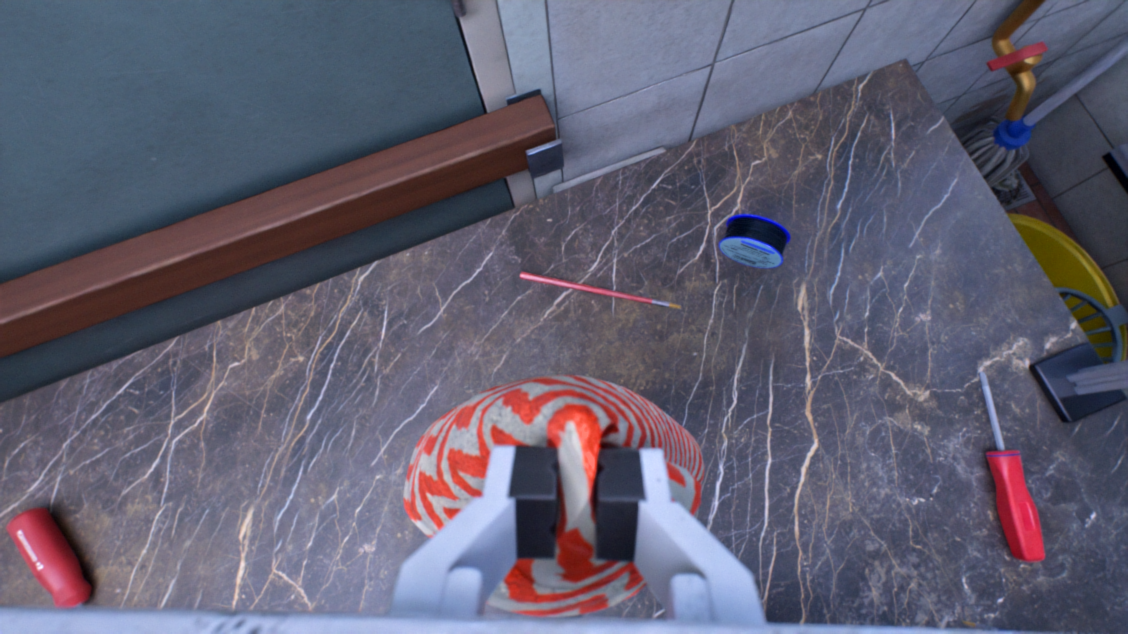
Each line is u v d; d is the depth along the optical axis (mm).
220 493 582
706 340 605
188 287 642
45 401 610
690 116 806
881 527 556
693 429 583
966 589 541
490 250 637
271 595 557
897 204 636
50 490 587
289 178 617
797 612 540
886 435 577
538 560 140
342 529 570
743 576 100
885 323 604
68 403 609
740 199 643
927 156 649
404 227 807
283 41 460
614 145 802
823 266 621
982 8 832
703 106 793
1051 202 1494
